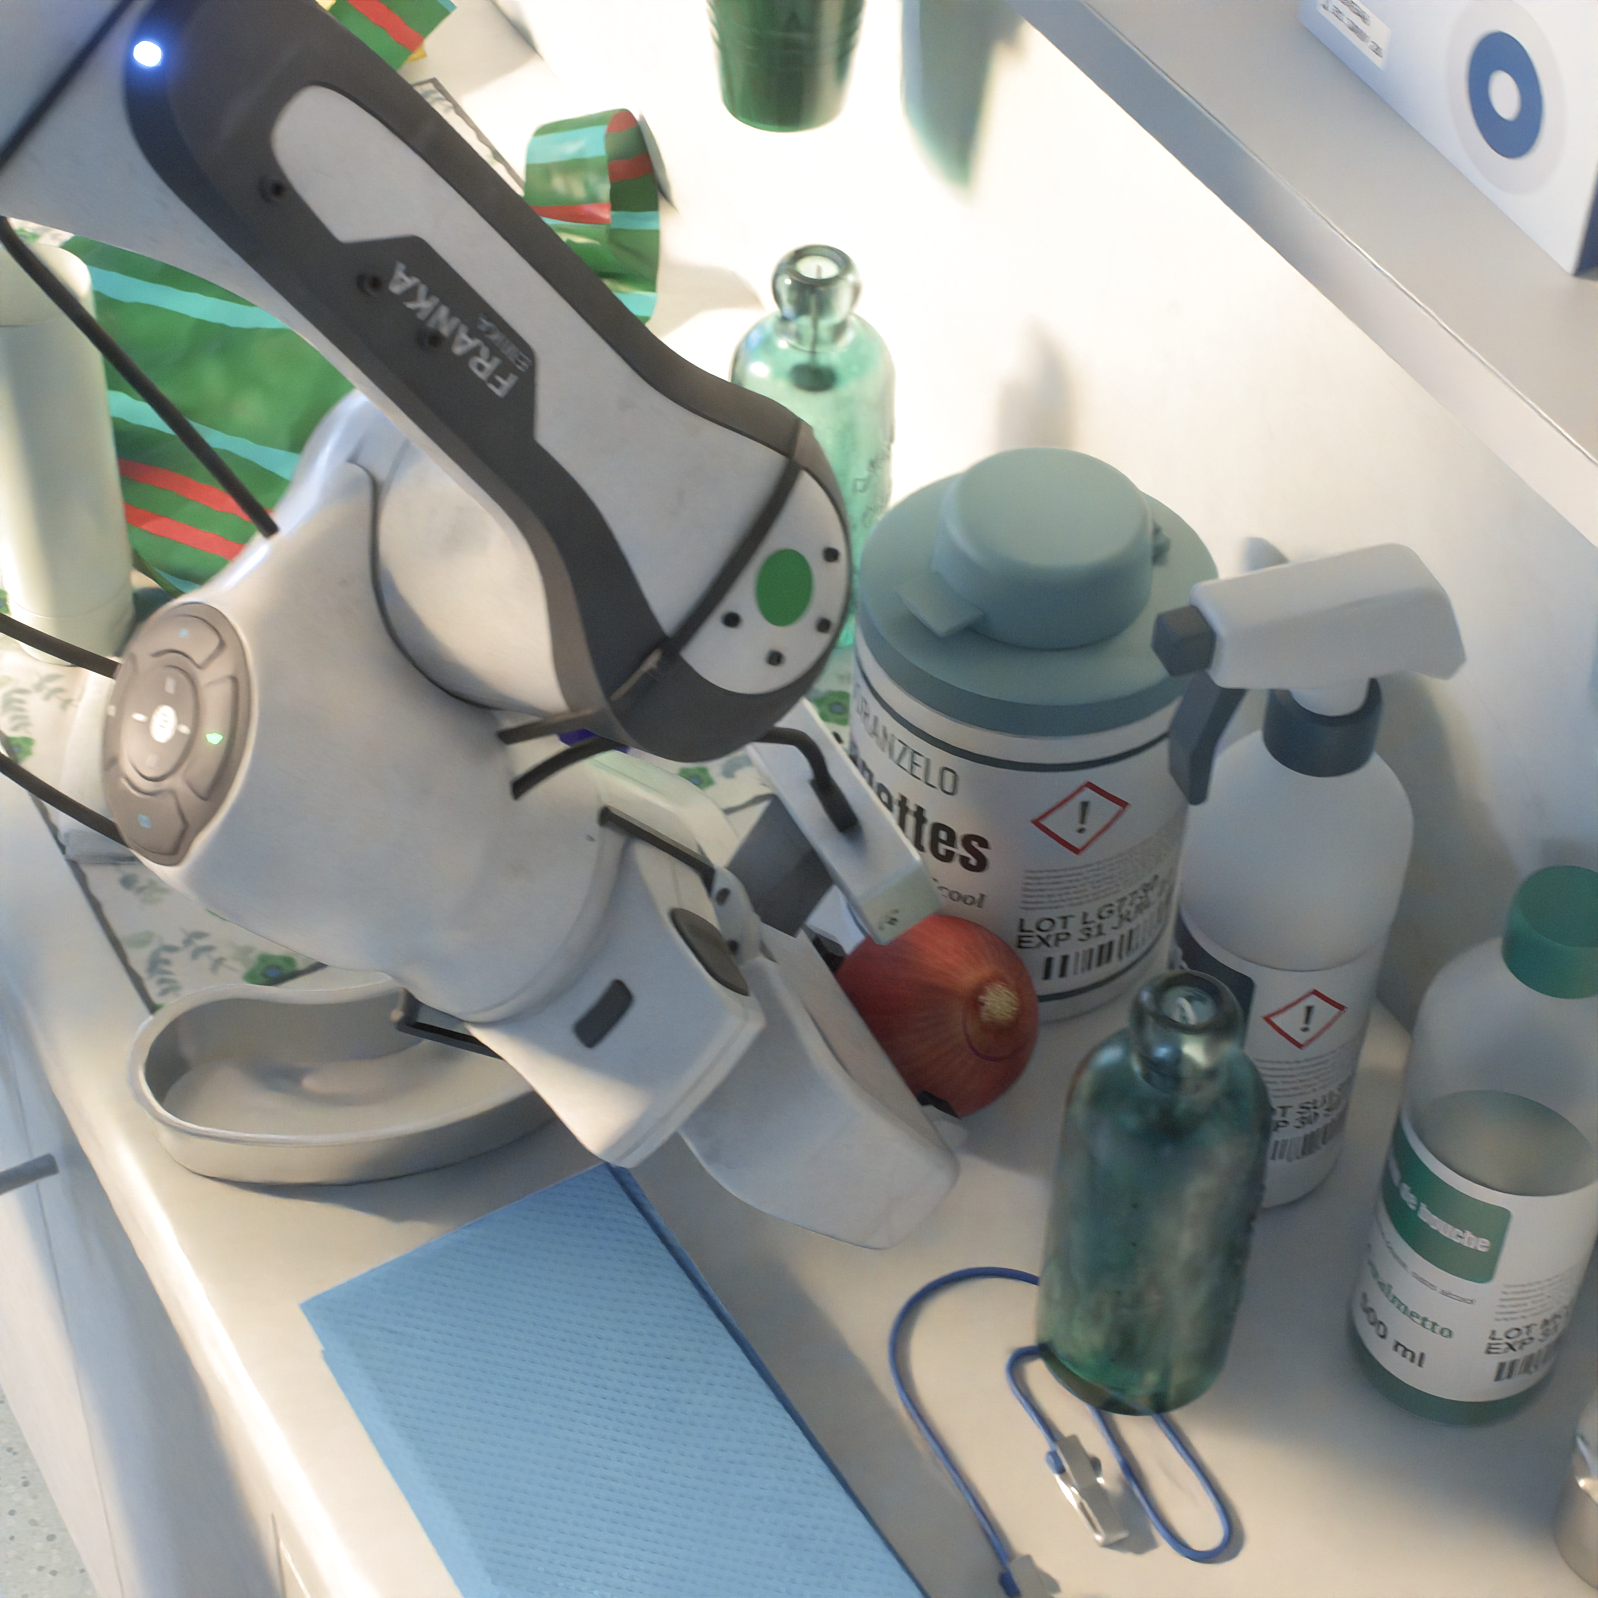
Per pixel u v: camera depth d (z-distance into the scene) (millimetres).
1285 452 1127
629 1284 1054
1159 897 1168
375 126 808
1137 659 1079
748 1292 1094
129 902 1206
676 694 877
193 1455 1358
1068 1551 1029
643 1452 1009
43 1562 2018
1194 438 1177
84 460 1226
